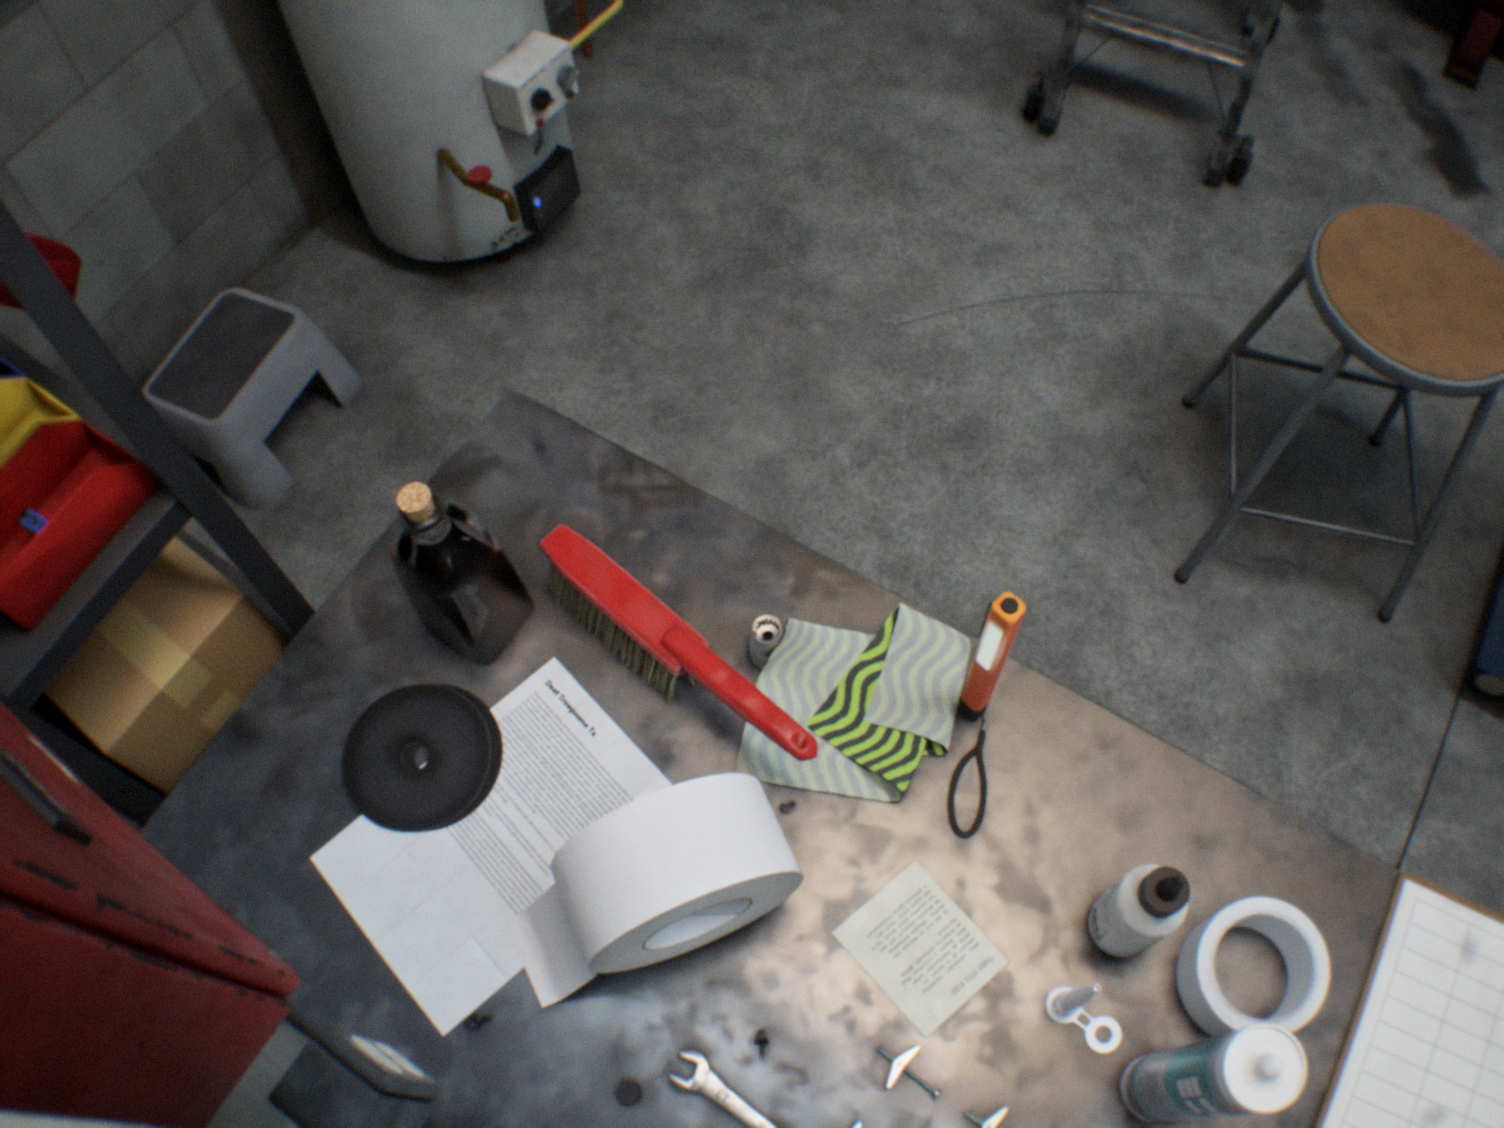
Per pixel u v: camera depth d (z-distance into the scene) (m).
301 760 0.883
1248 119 2.504
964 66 2.594
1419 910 0.794
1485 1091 0.725
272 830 0.856
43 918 0.264
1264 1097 0.554
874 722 0.881
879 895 0.823
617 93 2.575
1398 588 1.810
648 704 0.899
